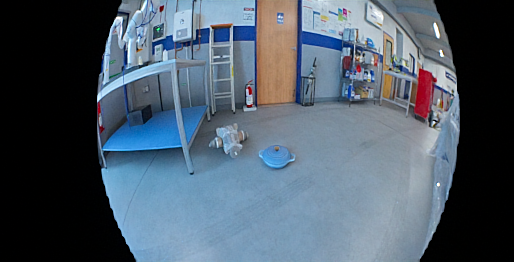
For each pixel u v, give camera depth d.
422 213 0.471
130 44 0.545
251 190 0.940
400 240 0.425
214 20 2.052
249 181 1.020
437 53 3.992
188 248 0.483
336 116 2.358
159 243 0.415
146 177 0.816
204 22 1.999
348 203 0.804
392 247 0.420
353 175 1.045
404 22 3.745
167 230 0.518
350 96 2.901
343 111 2.632
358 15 2.917
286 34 2.650
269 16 2.443
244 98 2.631
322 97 3.194
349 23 2.889
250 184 0.992
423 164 0.935
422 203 0.546
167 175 0.925
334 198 0.860
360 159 1.234
